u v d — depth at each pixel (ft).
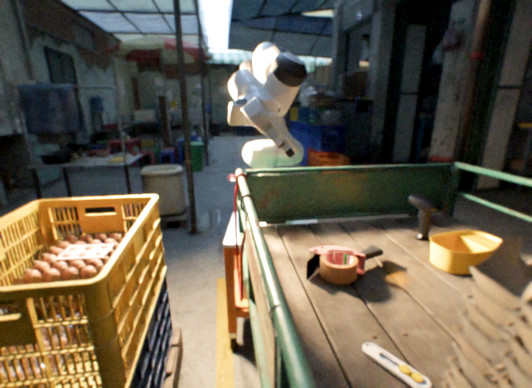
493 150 12.333
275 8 20.905
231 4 16.063
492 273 0.856
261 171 3.848
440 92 12.894
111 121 27.343
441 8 17.873
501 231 8.778
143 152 17.940
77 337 2.032
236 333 4.453
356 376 1.782
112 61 27.836
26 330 1.963
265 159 4.108
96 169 17.390
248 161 4.147
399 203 4.317
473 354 0.871
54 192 12.793
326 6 24.256
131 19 23.288
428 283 2.711
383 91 18.467
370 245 3.141
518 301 0.725
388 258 3.157
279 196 4.008
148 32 27.725
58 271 2.965
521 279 0.812
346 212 4.229
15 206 11.019
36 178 8.069
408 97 17.795
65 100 7.561
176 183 9.020
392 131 18.579
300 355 0.972
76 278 2.836
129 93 33.211
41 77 16.843
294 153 2.467
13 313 3.038
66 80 19.507
